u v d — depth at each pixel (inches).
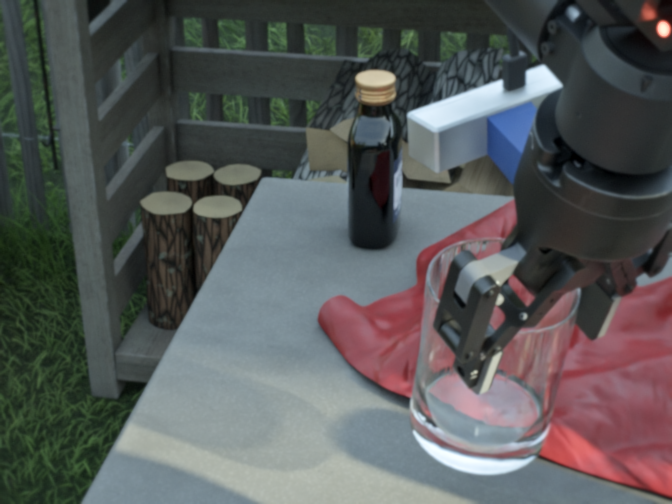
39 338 98.99
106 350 91.65
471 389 27.41
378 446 33.79
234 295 40.40
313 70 96.90
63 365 97.43
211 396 35.80
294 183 47.08
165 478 32.78
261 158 101.27
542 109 23.62
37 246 113.35
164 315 93.66
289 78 97.59
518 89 26.34
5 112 139.02
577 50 22.02
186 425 34.68
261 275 41.44
